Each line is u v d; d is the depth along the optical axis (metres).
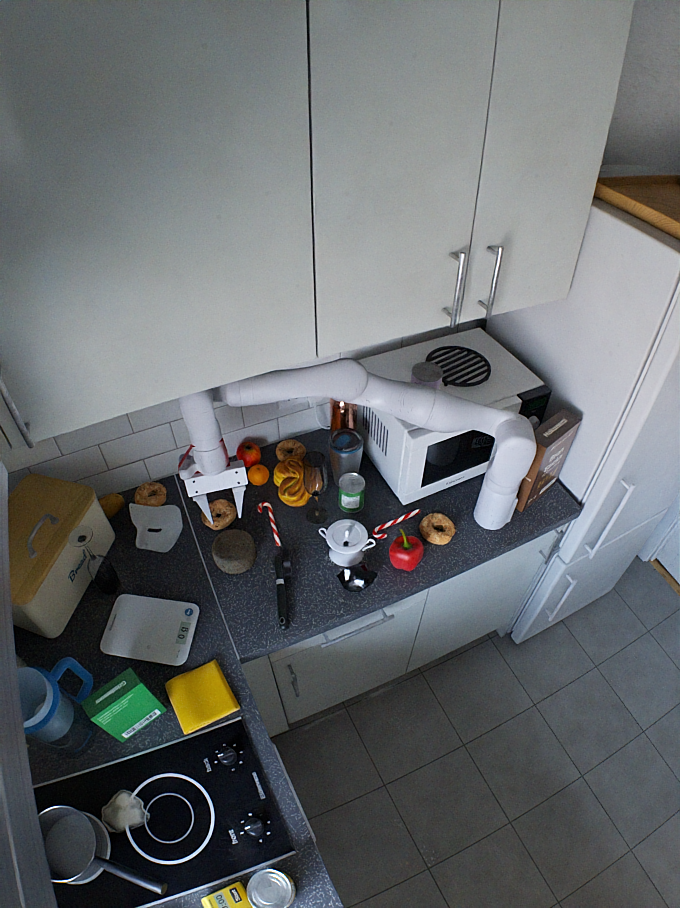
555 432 1.280
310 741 1.824
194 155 0.691
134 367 0.885
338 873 1.495
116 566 1.302
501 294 1.137
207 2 0.552
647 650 2.022
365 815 1.634
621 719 1.825
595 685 1.934
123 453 1.398
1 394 0.757
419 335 1.573
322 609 1.228
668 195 1.179
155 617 1.184
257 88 0.659
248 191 0.763
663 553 2.287
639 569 2.309
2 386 0.749
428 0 0.648
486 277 1.085
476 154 0.871
